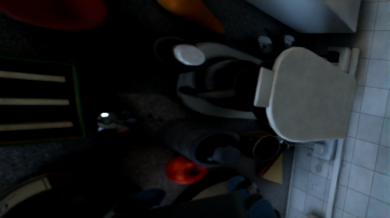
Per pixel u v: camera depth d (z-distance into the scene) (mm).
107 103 301
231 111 446
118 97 310
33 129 249
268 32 527
